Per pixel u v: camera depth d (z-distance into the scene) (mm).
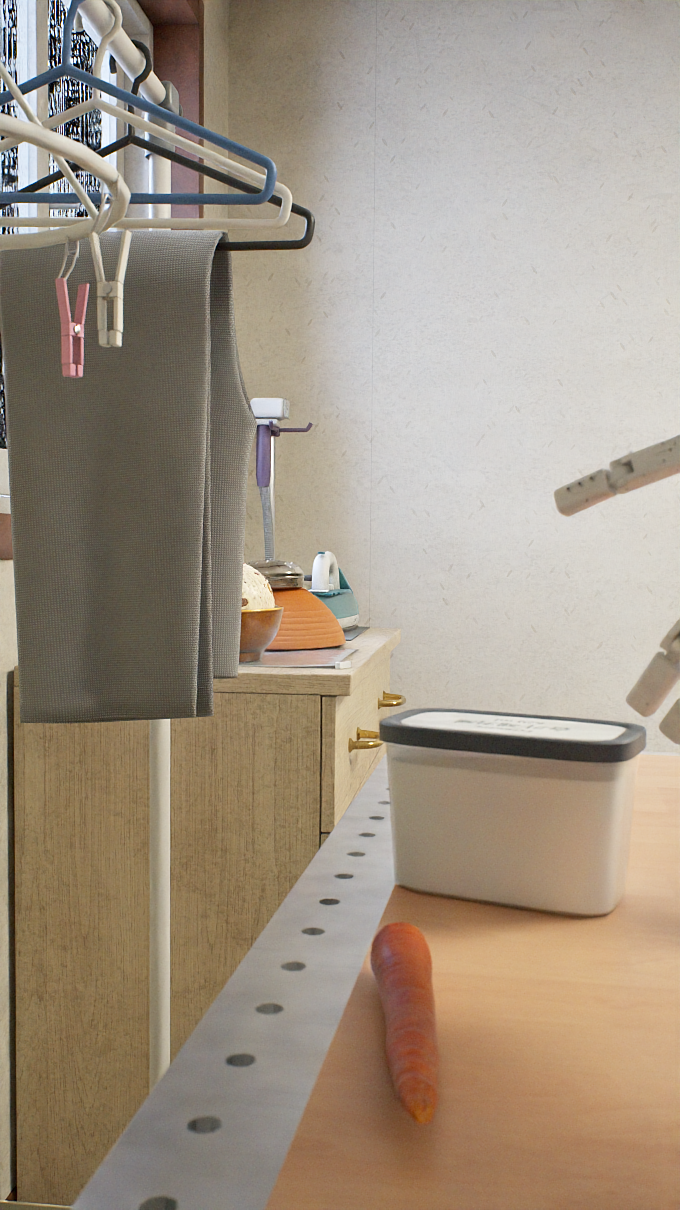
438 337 2612
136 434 1188
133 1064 1485
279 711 1432
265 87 2630
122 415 1192
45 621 1199
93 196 1039
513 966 546
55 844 1482
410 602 2655
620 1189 358
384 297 2622
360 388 2642
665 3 2505
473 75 2568
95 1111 1496
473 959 555
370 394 2639
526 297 2581
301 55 2615
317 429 2660
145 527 1187
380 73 2594
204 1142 385
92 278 1193
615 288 2554
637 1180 363
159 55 2357
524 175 2566
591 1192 356
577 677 2615
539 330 2581
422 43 2578
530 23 2545
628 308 2553
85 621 1205
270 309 2658
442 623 2648
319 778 1431
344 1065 441
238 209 2655
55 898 1486
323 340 2646
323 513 2670
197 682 1199
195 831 1456
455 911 628
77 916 1484
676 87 2512
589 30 2529
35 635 1200
